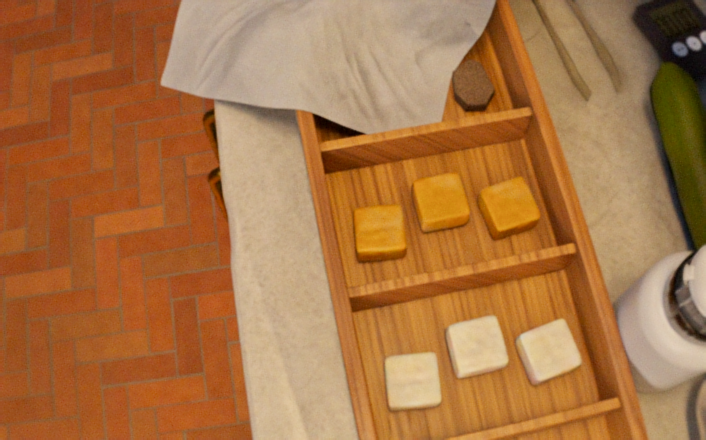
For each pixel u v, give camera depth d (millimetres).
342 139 439
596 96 493
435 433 403
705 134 438
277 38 461
